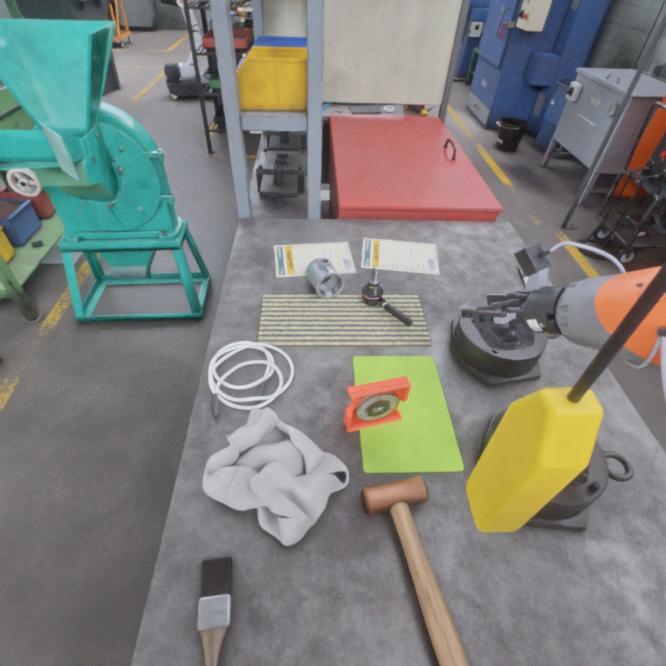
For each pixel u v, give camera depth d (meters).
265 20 1.671
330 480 0.631
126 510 1.482
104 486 1.542
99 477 1.566
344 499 0.652
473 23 5.530
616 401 0.806
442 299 1.015
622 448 0.731
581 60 3.917
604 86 3.019
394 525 0.626
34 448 1.644
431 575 0.553
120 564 1.356
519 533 0.622
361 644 0.519
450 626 0.512
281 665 0.502
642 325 0.477
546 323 0.607
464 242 1.206
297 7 1.644
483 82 4.579
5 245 2.145
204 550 0.593
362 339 0.902
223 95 1.051
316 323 0.934
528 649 0.521
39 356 1.991
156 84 5.463
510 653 0.517
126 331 2.129
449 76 1.827
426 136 1.733
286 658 0.507
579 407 0.318
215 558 0.586
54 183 1.486
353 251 1.153
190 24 3.123
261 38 1.267
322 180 2.253
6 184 2.617
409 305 0.988
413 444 0.724
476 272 1.100
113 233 1.940
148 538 1.416
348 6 1.646
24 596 1.285
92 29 1.492
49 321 2.166
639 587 0.574
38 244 2.277
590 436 0.324
